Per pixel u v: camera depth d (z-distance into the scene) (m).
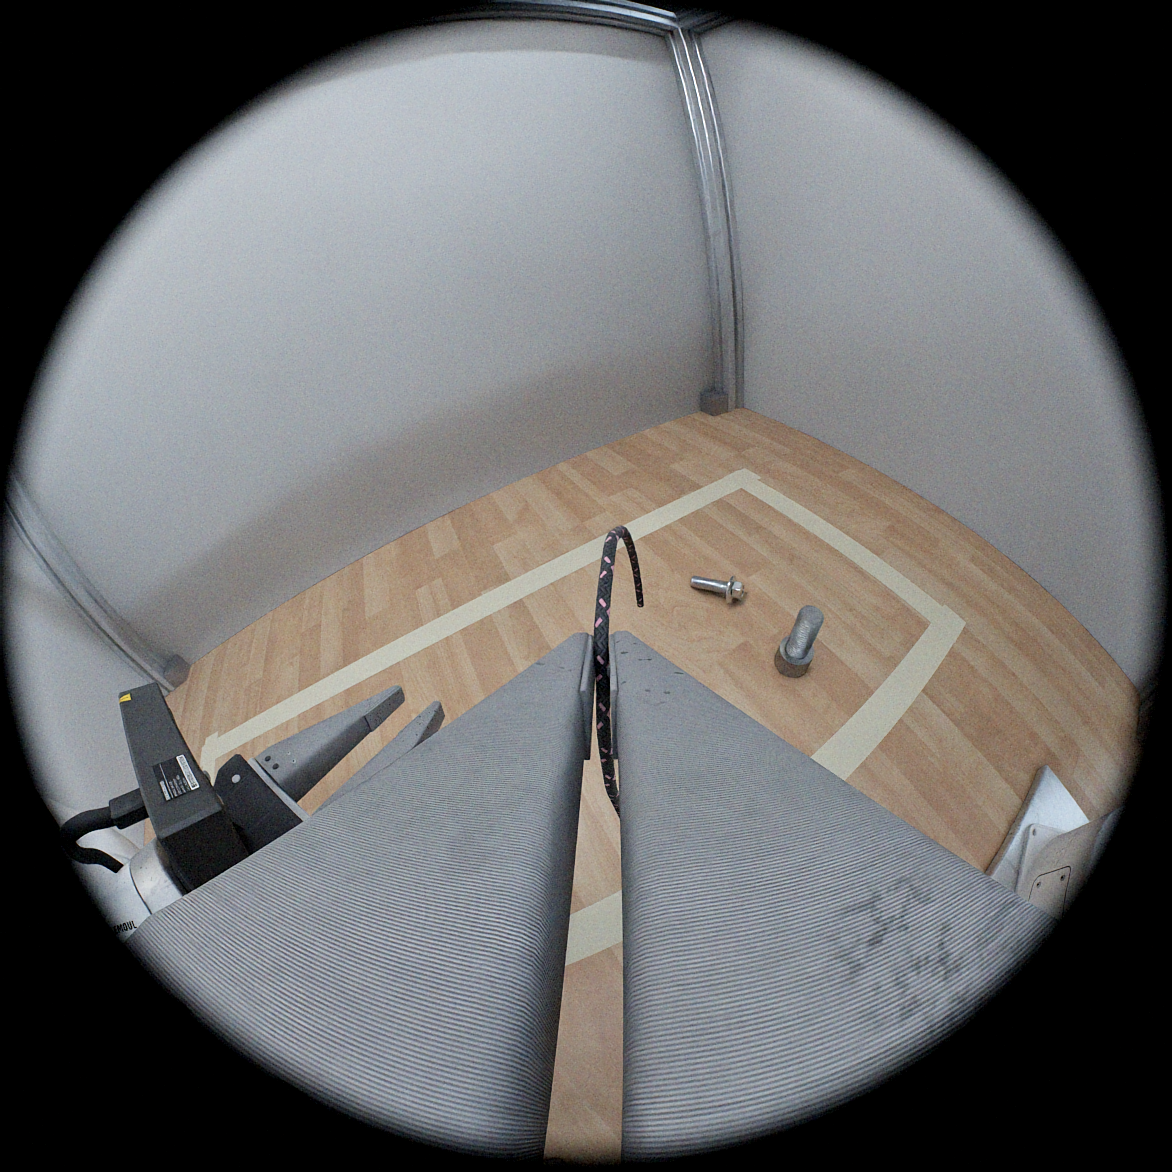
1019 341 0.168
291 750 0.167
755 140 0.262
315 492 0.429
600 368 0.524
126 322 0.149
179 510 0.321
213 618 0.423
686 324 0.533
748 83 0.181
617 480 0.526
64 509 0.183
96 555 0.249
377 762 0.170
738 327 0.532
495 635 0.369
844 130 0.160
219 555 0.388
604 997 0.143
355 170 0.209
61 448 0.148
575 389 0.528
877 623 0.291
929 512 0.373
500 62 0.158
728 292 0.482
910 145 0.115
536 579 0.414
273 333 0.287
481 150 0.253
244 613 0.453
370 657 0.376
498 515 0.518
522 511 0.513
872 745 0.221
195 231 0.146
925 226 0.183
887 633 0.282
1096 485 0.140
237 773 0.137
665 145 0.312
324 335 0.324
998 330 0.185
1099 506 0.142
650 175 0.344
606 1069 0.102
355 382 0.378
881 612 0.298
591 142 0.286
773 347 0.508
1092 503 0.151
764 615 0.327
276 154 0.141
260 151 0.125
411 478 0.492
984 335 0.205
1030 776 0.142
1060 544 0.208
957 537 0.334
